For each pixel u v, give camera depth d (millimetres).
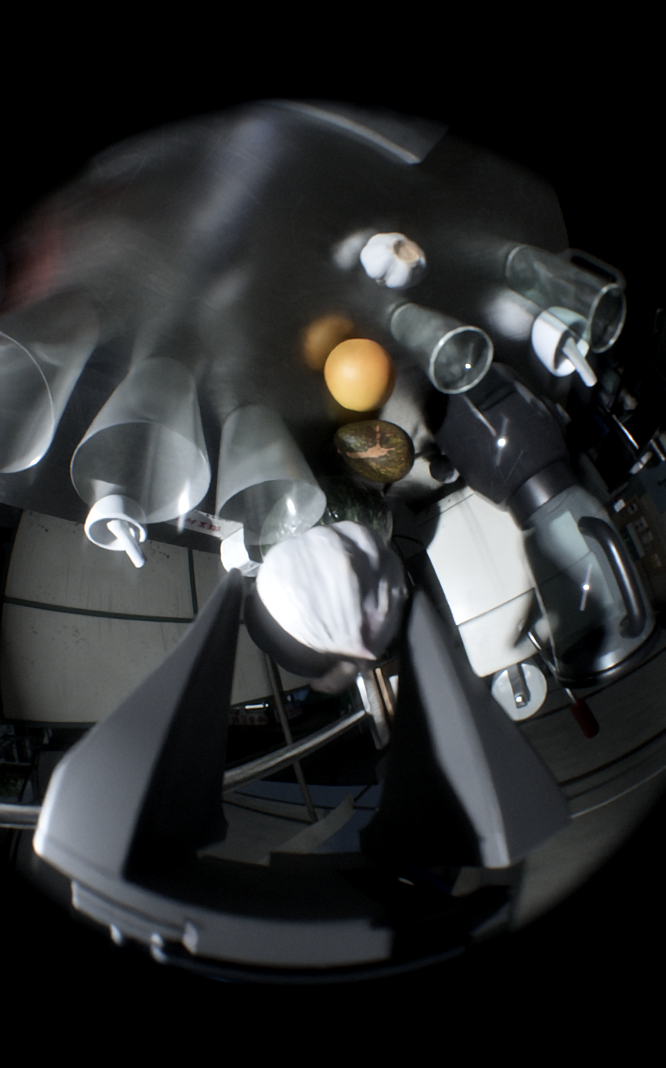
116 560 1307
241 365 205
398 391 270
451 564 472
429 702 55
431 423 327
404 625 78
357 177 61
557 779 696
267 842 1134
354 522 77
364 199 80
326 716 3493
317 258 129
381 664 462
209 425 254
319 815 1483
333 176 61
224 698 66
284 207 85
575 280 430
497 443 223
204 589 1721
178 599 1530
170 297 129
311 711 4161
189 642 52
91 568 1160
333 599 61
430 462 396
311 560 64
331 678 58
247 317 166
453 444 284
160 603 1420
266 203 79
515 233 76
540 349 182
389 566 71
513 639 364
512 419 206
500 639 380
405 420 315
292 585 62
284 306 164
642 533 1276
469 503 467
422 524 527
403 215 91
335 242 117
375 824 62
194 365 191
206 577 1782
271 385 233
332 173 58
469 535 458
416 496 501
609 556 114
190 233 88
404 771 56
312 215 93
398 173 52
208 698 53
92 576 1148
